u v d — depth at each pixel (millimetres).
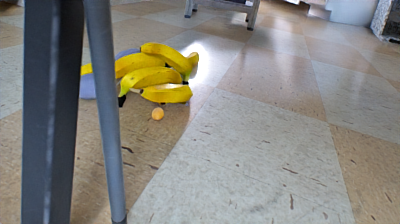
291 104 761
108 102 228
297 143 581
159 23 1445
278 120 662
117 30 1182
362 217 417
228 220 373
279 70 1029
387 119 772
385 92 992
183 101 631
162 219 358
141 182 411
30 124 215
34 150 220
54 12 186
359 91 955
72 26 203
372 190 479
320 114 731
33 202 233
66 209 256
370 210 434
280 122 654
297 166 508
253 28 1669
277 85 880
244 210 394
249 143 552
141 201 379
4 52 773
